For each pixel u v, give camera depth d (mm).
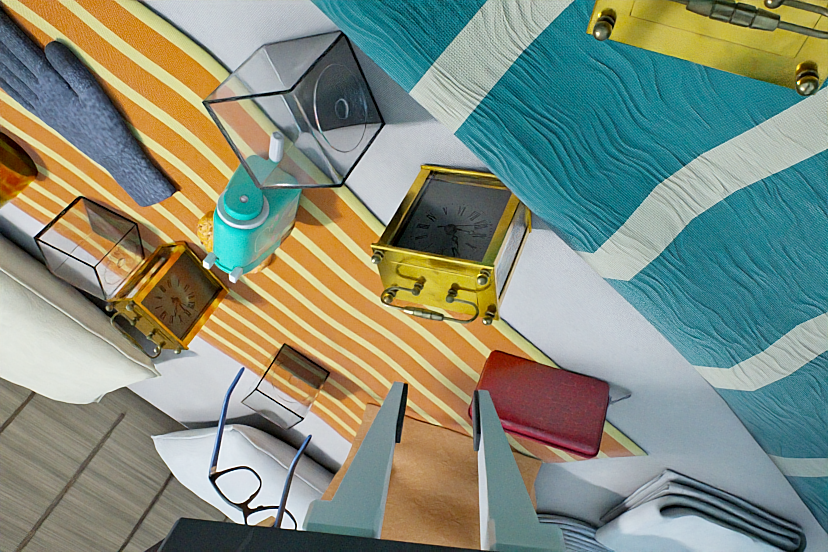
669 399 578
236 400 1080
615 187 382
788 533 647
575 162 373
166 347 721
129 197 683
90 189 704
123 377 931
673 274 407
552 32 342
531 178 375
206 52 470
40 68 544
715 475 648
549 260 499
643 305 437
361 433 828
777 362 446
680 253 401
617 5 231
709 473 650
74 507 1214
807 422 485
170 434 1256
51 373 941
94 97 546
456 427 804
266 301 744
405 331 669
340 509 165
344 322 708
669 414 597
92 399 1076
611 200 384
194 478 1156
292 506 1063
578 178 377
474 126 360
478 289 406
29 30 532
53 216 797
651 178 382
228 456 1024
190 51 475
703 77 334
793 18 211
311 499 1077
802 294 413
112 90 550
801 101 324
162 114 548
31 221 841
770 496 637
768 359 445
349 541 148
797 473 557
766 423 506
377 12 333
